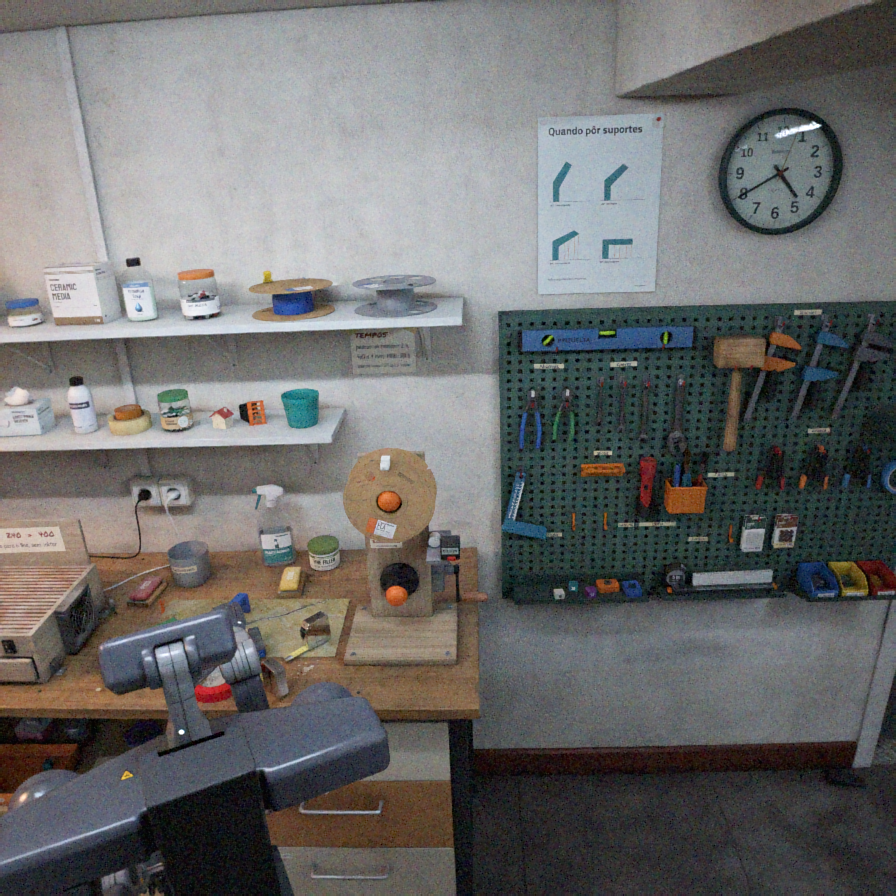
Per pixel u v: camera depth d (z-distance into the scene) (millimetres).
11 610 1682
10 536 1839
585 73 1688
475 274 1871
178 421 1869
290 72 1708
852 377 1892
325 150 1771
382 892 1783
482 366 1961
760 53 946
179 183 1809
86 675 1656
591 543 2125
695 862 2135
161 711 1550
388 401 2006
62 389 2024
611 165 1759
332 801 1671
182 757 911
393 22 1661
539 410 1979
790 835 2200
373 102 1727
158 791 861
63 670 1670
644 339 1868
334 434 1853
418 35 1670
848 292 1854
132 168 1799
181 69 1711
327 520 2149
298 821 1699
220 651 1017
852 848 2143
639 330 1860
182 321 1751
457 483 2091
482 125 1738
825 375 1886
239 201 1822
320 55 1692
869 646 2256
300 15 1661
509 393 1964
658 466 2028
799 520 2076
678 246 1828
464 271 1869
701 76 1249
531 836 2250
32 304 1778
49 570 1847
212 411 2027
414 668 1644
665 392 1948
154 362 1986
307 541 2178
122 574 2067
